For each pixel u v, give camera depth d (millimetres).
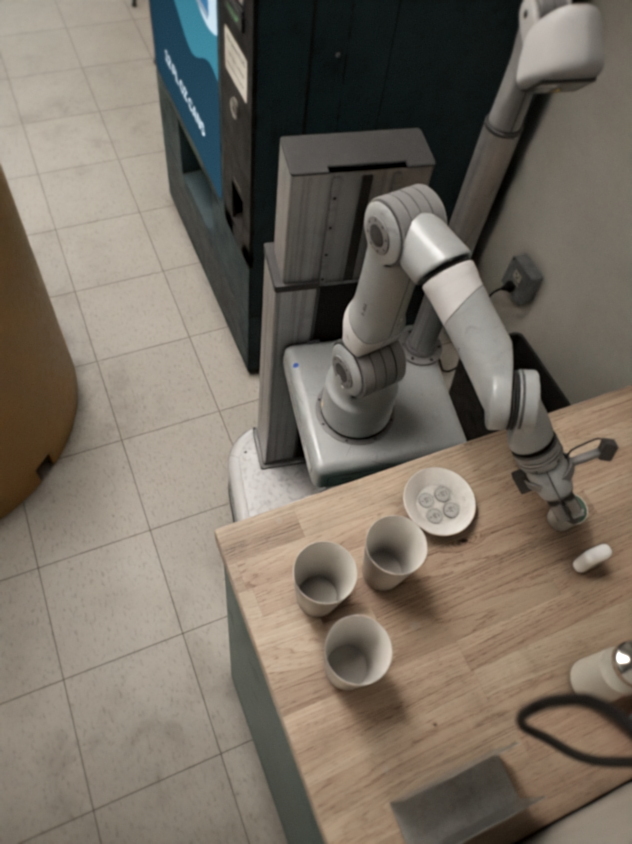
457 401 2062
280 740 964
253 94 1346
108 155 2657
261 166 1504
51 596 1784
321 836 829
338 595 922
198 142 1877
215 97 1589
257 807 1589
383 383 1108
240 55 1338
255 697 1167
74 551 1851
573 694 355
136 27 3105
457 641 923
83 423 2051
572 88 803
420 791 752
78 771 1589
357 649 899
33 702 1653
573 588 978
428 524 991
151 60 2992
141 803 1570
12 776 1571
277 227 1152
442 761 845
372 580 918
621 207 1597
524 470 866
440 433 1262
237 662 1339
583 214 1716
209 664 1739
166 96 2095
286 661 887
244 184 1578
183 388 2150
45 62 2910
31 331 1638
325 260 1150
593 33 736
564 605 964
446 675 898
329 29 1295
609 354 1777
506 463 1072
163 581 1834
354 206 1066
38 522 1882
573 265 1804
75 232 2436
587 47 736
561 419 1126
